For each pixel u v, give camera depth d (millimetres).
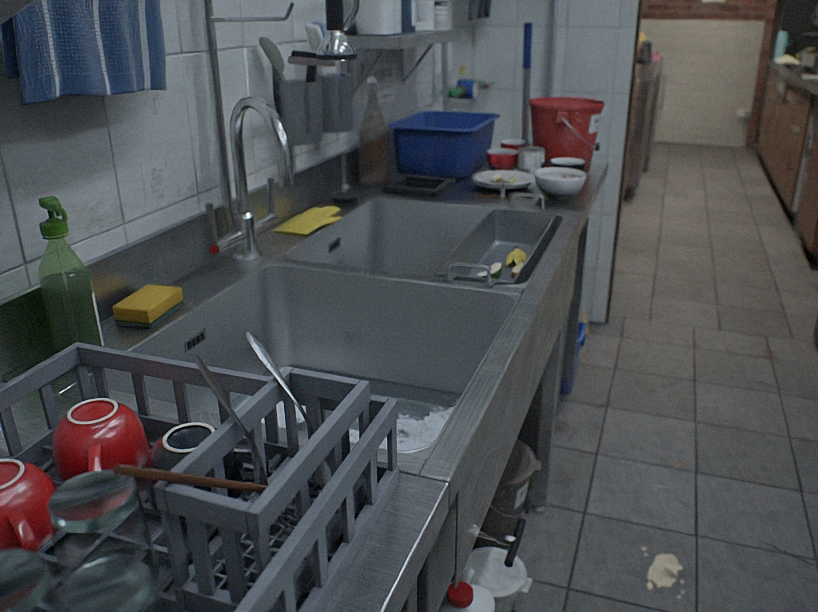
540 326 1238
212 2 1211
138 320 1075
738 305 3367
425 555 672
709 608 1663
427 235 1794
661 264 3906
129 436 713
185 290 1223
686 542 1875
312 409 681
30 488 615
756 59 6850
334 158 1802
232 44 1348
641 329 3125
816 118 4284
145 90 1141
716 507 2004
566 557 1833
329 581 571
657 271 3805
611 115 2839
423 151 1994
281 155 1099
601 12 2707
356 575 605
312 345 1386
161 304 1098
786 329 3111
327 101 1621
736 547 1851
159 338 1069
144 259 1175
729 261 3948
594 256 3084
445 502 720
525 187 1846
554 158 2010
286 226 1549
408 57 2236
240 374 734
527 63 2125
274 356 1405
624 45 2724
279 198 1569
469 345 1263
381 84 2052
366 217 1770
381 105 2073
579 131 1963
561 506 2024
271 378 725
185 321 1126
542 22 2797
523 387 1144
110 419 708
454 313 1249
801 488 2077
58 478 731
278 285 1353
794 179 4490
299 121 1574
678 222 4663
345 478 576
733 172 6082
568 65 2824
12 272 944
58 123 984
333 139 1814
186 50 1223
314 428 690
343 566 597
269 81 1491
